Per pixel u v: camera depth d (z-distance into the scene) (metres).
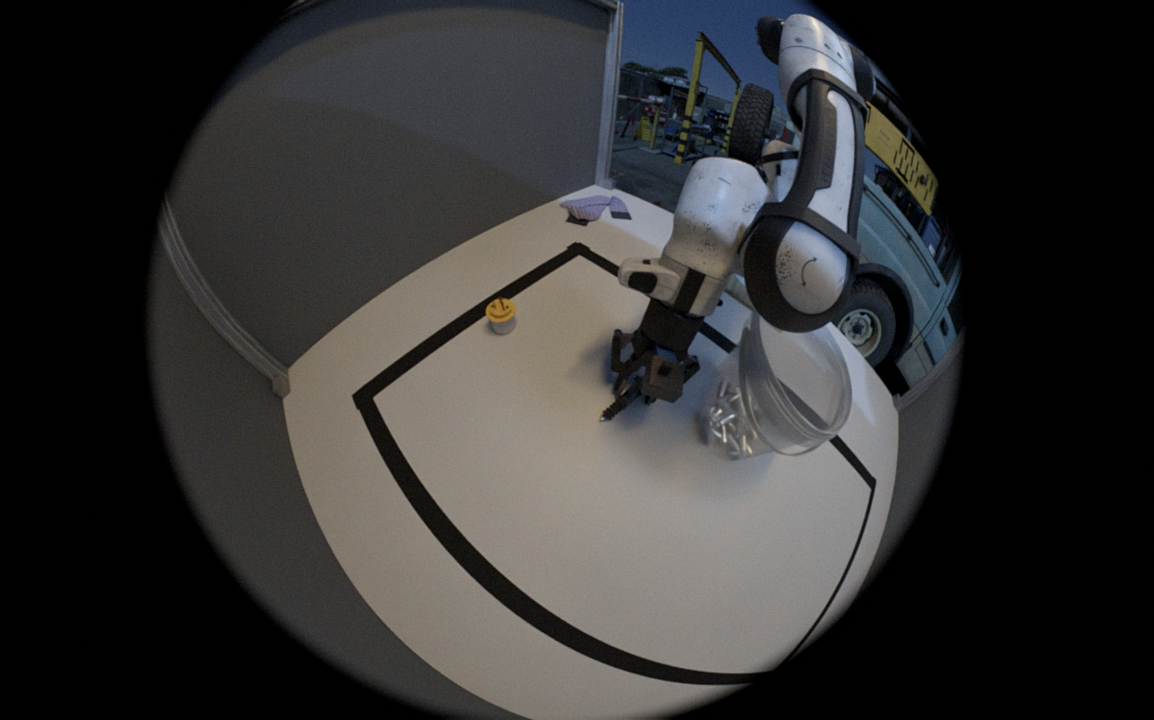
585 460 0.326
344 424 0.328
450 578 0.203
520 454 0.330
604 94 0.613
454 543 0.240
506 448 0.335
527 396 0.387
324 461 0.277
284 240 0.271
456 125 0.417
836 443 0.272
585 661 0.111
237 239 0.173
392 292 0.530
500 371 0.414
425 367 0.413
